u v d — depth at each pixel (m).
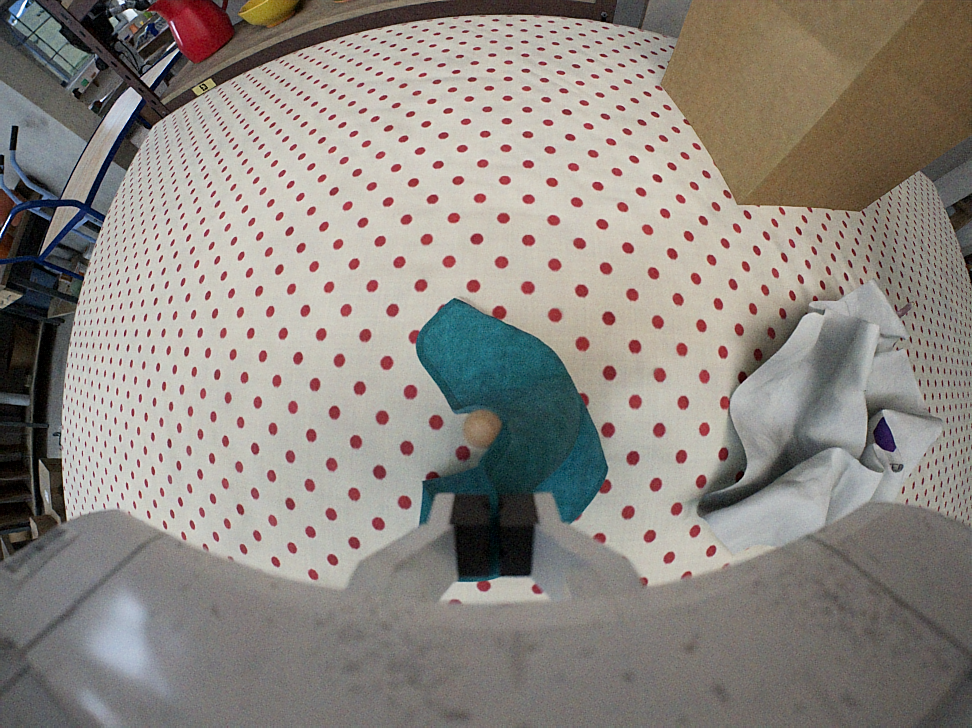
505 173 0.232
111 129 0.478
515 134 0.239
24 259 0.363
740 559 0.171
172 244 0.257
